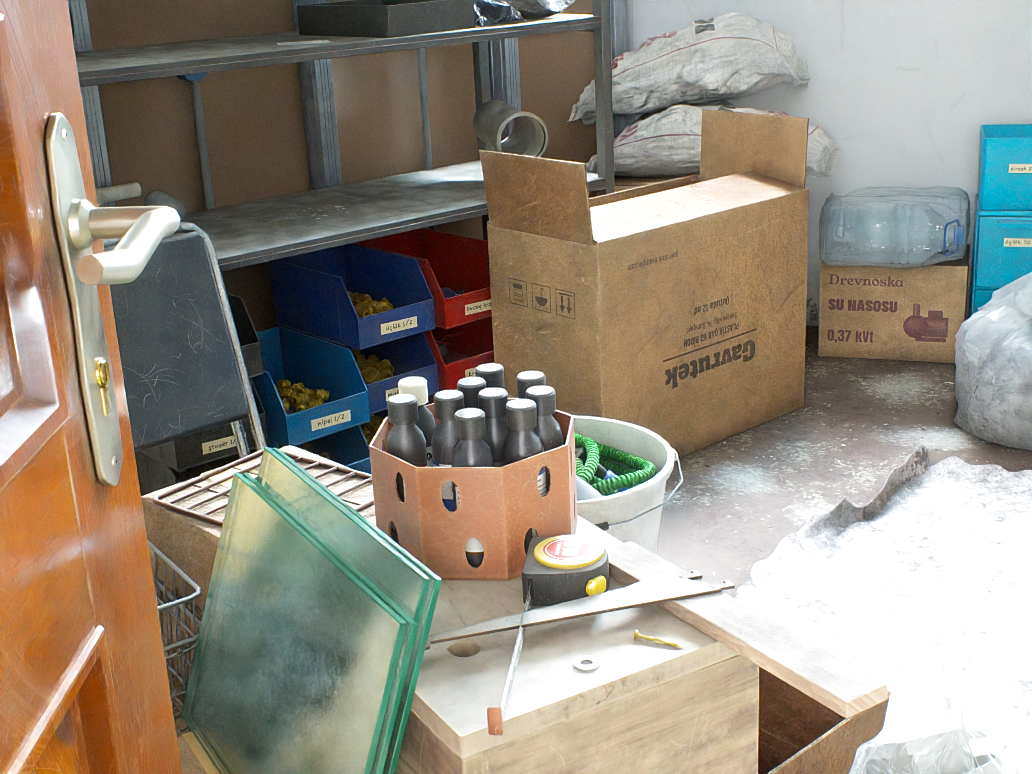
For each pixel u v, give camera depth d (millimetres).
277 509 1185
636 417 2943
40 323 681
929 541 2593
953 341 3601
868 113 3774
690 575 1115
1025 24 3572
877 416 3271
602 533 1240
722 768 1084
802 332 3287
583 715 992
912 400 3366
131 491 820
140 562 832
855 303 3654
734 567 2546
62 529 703
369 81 3449
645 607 1102
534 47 3780
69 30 745
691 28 3545
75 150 732
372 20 2823
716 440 3150
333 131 3323
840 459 3025
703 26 3550
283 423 2817
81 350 732
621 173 3686
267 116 3280
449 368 3094
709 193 3099
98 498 760
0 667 617
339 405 2888
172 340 2506
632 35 3926
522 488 1146
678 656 1026
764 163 3263
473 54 3531
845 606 2375
